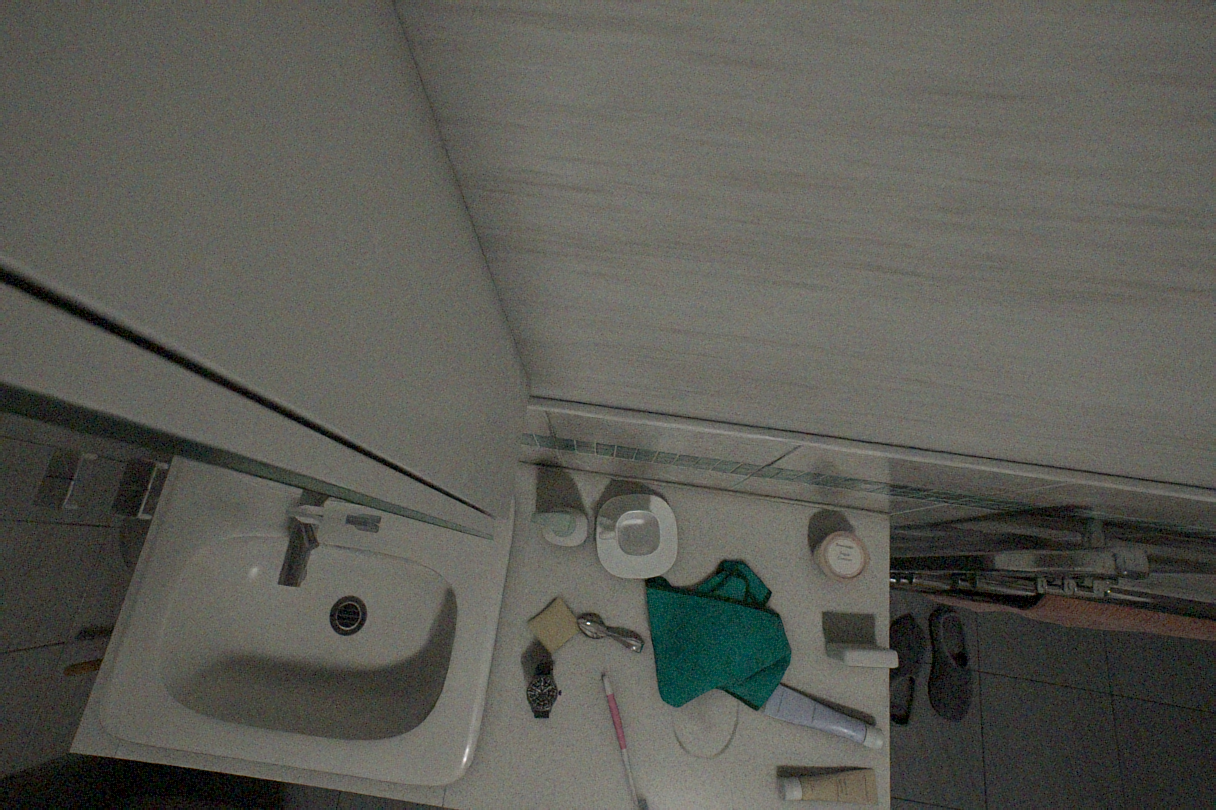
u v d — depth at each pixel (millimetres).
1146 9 150
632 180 240
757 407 511
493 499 432
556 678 836
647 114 204
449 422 291
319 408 162
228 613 943
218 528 872
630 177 238
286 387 144
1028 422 449
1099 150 193
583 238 288
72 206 85
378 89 171
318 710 883
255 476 144
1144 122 181
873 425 513
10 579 1209
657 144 217
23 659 1263
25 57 77
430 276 236
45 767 1355
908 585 1017
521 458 891
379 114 174
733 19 165
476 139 229
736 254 282
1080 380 363
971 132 192
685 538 885
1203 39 155
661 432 606
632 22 171
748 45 172
